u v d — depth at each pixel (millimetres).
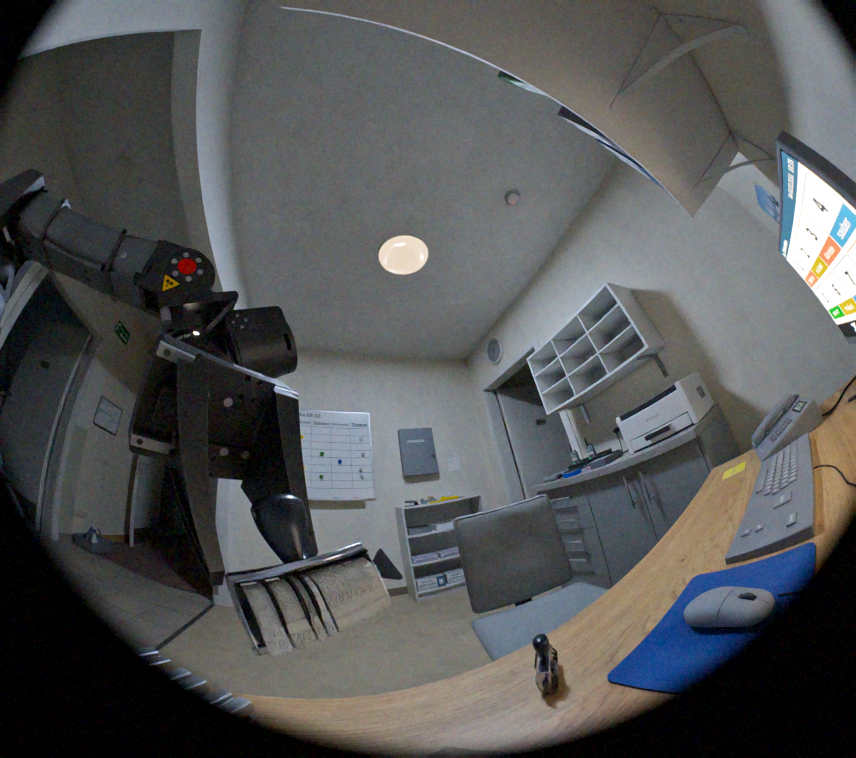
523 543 705
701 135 417
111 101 607
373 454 2264
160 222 1328
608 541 766
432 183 1651
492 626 392
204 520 51
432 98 1253
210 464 96
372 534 1687
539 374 1855
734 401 742
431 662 435
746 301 782
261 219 1577
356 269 2073
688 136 422
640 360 1246
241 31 734
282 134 1222
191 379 88
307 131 1251
